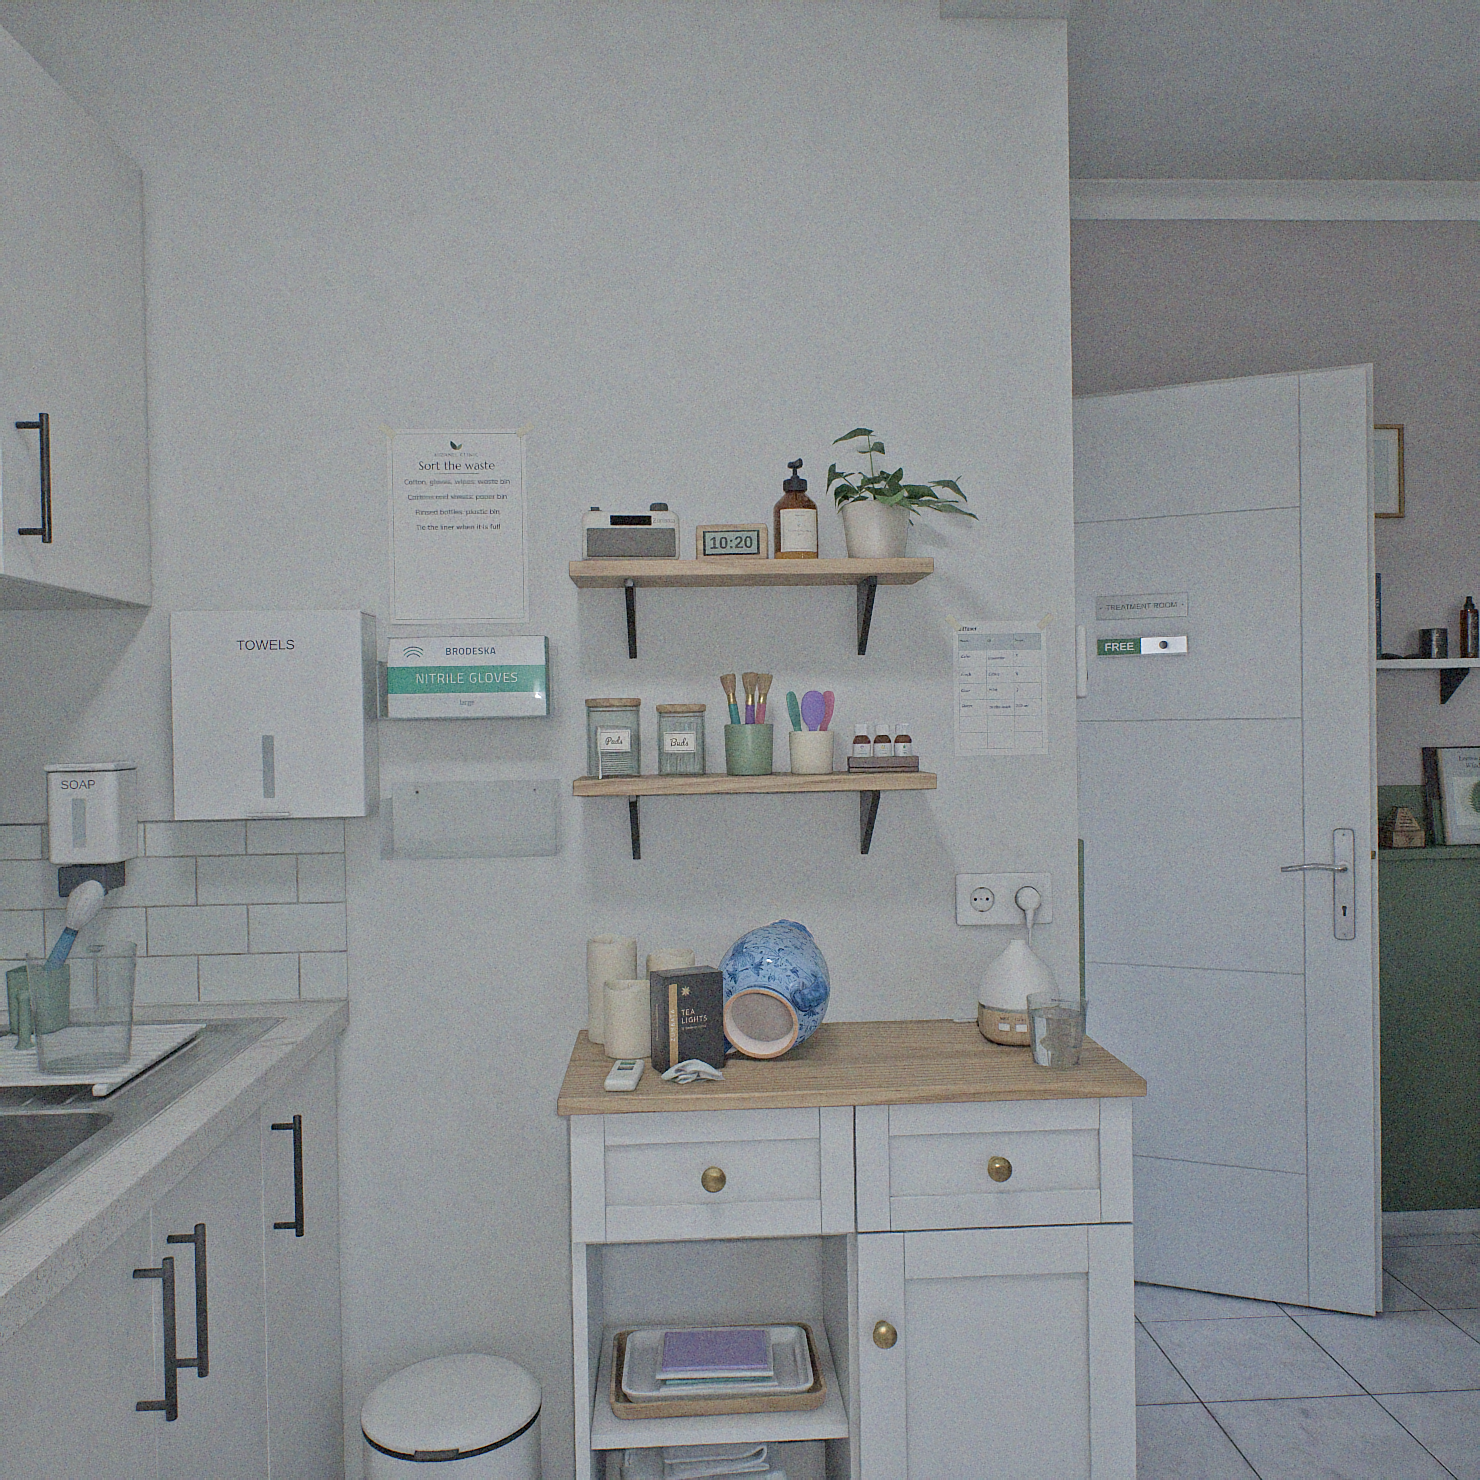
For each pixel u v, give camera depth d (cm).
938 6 201.0
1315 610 281.1
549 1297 200.4
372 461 197.3
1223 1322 279.5
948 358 201.8
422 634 198.0
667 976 171.5
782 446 200.6
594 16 198.2
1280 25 252.1
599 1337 187.6
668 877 200.5
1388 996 325.2
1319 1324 277.9
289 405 196.5
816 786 185.0
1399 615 335.7
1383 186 327.7
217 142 195.4
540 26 197.7
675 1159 164.4
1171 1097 294.8
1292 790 283.6
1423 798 335.7
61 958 173.5
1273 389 283.5
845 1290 169.8
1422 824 336.8
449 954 198.9
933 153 201.2
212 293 195.7
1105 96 279.9
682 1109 161.7
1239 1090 289.1
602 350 198.9
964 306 201.8
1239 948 288.5
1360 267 333.9
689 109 199.1
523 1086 199.7
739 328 200.0
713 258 199.6
